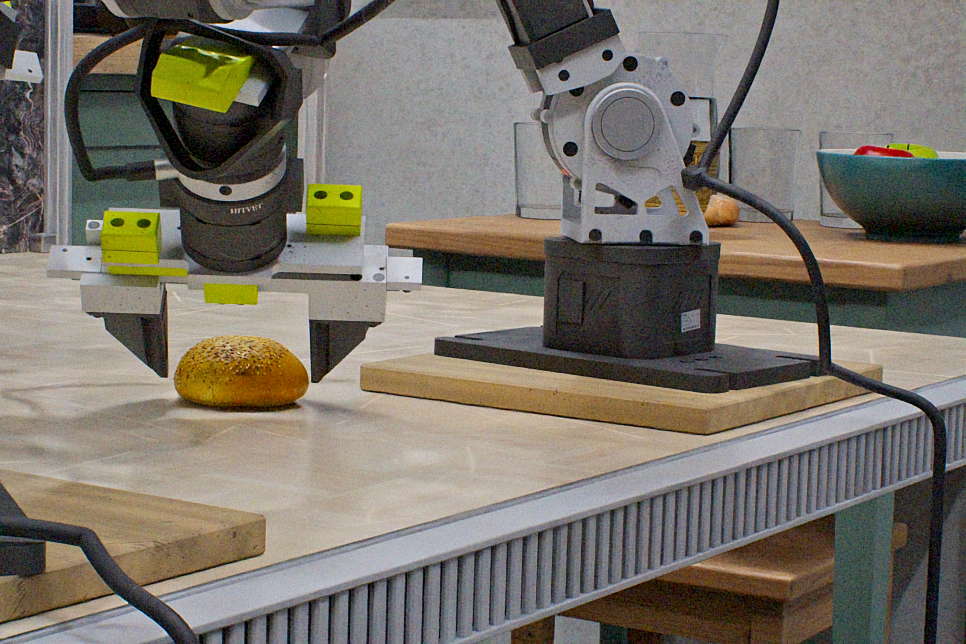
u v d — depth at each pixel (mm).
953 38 2257
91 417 1192
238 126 1111
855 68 2319
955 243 2068
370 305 1208
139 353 1245
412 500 994
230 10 1060
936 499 1261
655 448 1146
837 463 1235
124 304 1209
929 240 2063
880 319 1862
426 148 2632
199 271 1179
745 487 1141
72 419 1184
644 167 1294
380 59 2658
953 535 2303
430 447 1130
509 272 2070
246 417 1207
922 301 1930
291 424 1188
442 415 1233
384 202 2673
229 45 1109
